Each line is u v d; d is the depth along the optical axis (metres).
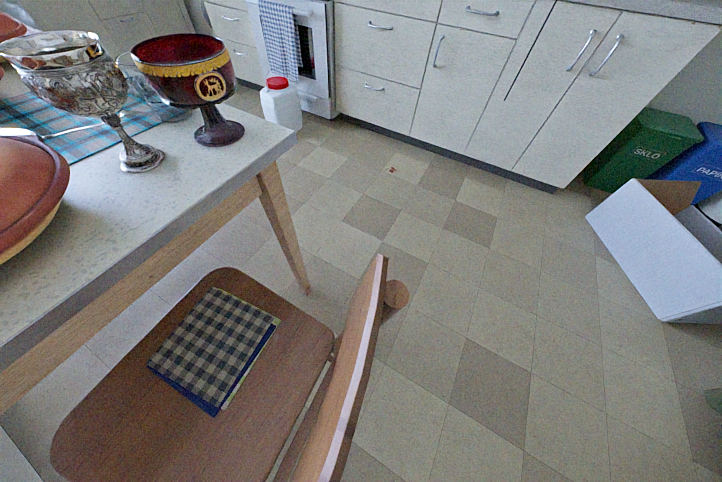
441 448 0.773
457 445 0.780
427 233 1.297
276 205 0.582
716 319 1.021
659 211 1.082
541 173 1.418
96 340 0.908
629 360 0.962
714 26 0.829
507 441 0.792
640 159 1.375
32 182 0.267
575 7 0.947
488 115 1.349
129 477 0.387
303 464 0.201
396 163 1.648
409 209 1.396
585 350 0.977
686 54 0.895
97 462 0.395
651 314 1.084
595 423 0.833
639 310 1.093
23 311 0.250
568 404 0.863
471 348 0.959
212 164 0.404
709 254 0.927
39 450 0.723
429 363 0.919
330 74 1.615
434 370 0.906
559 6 0.964
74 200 0.342
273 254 1.170
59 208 0.332
